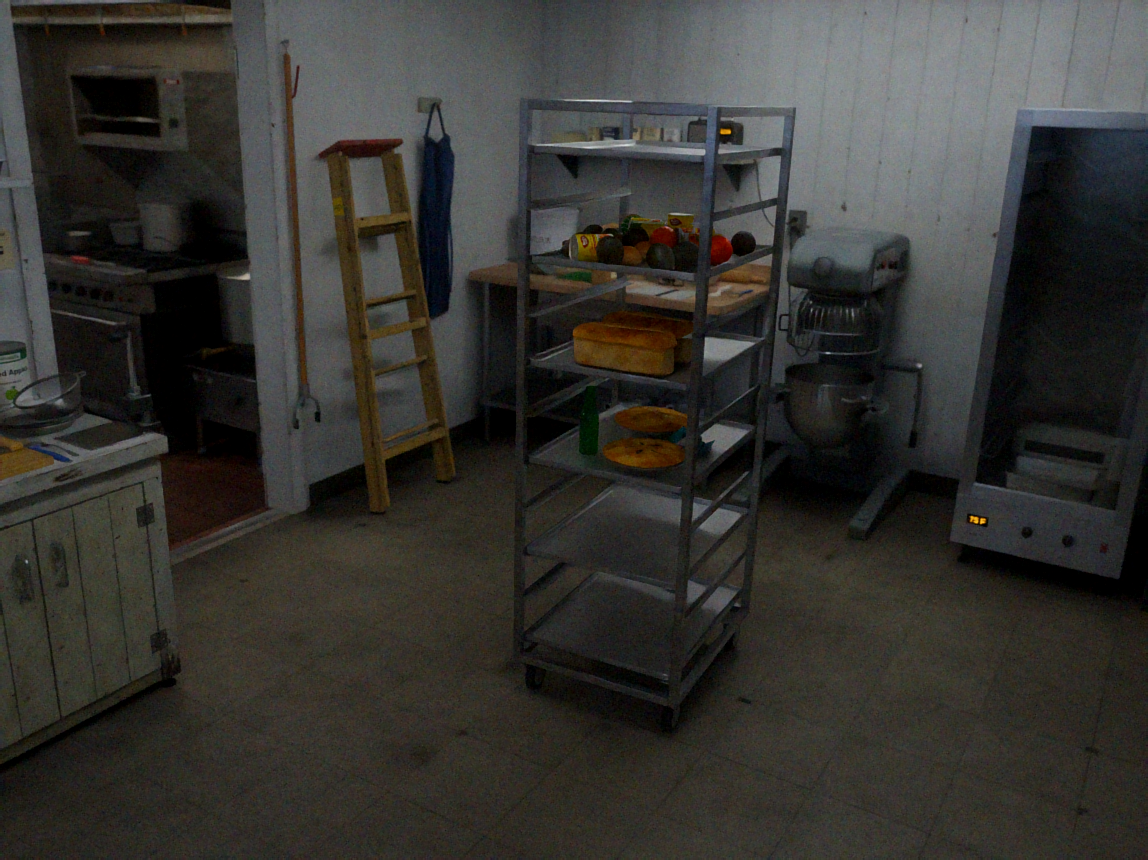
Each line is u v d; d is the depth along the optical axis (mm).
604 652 2939
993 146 4249
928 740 2912
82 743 2776
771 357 3064
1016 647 3430
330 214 4172
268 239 3971
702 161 2381
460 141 4797
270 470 4309
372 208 4375
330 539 4076
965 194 4352
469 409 5264
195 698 2996
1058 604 3738
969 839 2523
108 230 5461
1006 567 4026
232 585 3677
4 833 2437
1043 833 2553
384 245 4483
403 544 4053
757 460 3167
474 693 3066
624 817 2560
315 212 4099
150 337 4714
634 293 4559
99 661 2809
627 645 2980
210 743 2794
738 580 3843
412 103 4467
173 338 4823
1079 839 2536
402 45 4346
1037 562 4079
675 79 4893
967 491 3910
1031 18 4062
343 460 4516
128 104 5324
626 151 2456
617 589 3316
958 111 4285
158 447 2804
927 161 4398
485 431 5258
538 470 4896
